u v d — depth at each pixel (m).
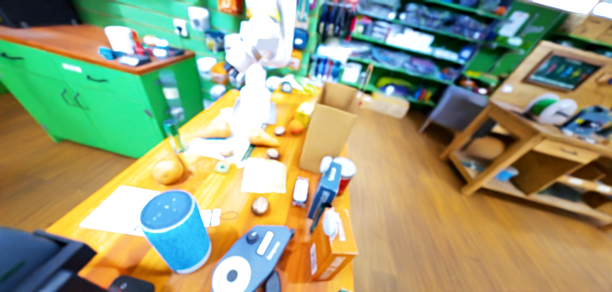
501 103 1.965
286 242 0.404
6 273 0.172
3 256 0.169
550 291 1.400
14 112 1.722
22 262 0.181
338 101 0.664
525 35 2.844
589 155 1.546
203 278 0.353
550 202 1.943
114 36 1.063
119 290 0.313
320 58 1.192
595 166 1.892
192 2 1.192
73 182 1.331
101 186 1.348
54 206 1.190
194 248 0.309
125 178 0.479
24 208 1.149
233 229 0.434
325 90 0.653
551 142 1.536
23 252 0.181
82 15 1.370
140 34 1.381
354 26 1.436
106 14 1.347
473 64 3.189
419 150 2.630
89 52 1.040
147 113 1.170
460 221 1.760
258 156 0.637
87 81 1.098
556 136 1.482
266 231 0.412
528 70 1.792
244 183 0.529
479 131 2.561
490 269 1.442
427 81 3.480
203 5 1.191
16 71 1.149
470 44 2.831
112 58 1.020
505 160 1.721
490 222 1.826
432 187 2.063
